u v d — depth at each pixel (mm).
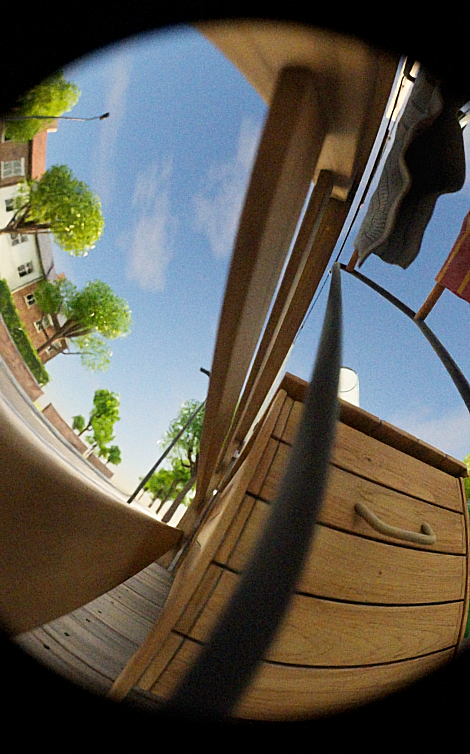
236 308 169
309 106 62
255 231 123
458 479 310
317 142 109
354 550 202
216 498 1067
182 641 99
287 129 70
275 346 873
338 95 52
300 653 95
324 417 104
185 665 73
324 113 81
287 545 57
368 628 111
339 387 127
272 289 238
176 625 110
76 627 96
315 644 103
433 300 363
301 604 147
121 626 165
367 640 97
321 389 121
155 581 522
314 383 130
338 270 459
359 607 138
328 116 83
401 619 111
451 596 113
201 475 509
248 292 158
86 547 72
